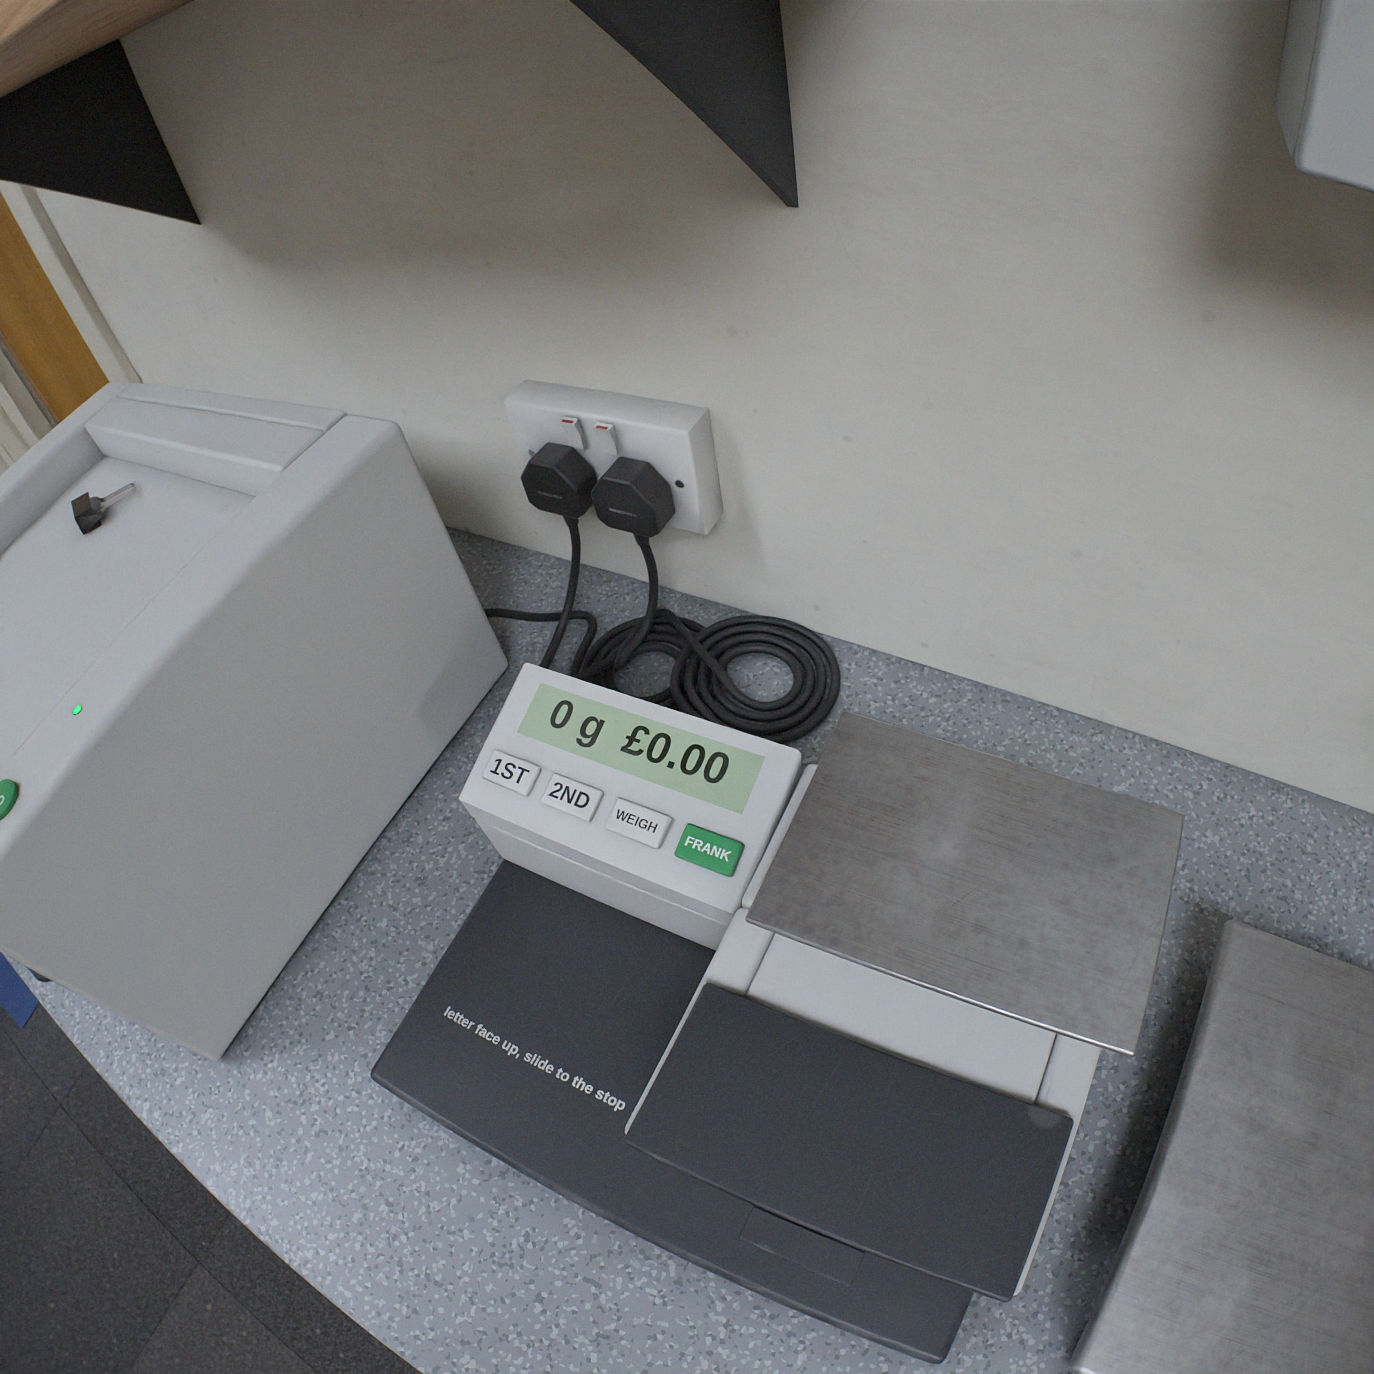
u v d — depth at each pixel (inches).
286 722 17.79
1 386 54.42
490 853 21.39
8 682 17.02
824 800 13.77
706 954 17.10
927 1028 12.15
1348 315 10.54
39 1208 46.65
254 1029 19.00
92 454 23.05
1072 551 17.62
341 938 20.37
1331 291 10.44
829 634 24.35
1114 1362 10.53
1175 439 14.21
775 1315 13.78
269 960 19.15
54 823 13.00
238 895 17.74
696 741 16.05
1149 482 15.24
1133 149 10.65
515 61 14.41
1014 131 11.45
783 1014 12.43
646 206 16.10
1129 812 12.67
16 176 16.91
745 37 10.96
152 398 22.13
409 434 26.92
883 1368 12.78
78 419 22.69
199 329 28.07
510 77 14.77
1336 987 13.64
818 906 12.63
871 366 16.70
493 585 27.73
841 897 12.66
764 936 13.56
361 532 18.13
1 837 12.19
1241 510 14.46
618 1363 13.50
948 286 14.39
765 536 22.49
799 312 16.51
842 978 12.89
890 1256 9.92
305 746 18.52
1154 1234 11.77
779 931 12.49
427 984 17.49
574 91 14.51
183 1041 17.05
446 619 21.75
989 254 13.46
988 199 12.65
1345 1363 9.25
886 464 18.55
